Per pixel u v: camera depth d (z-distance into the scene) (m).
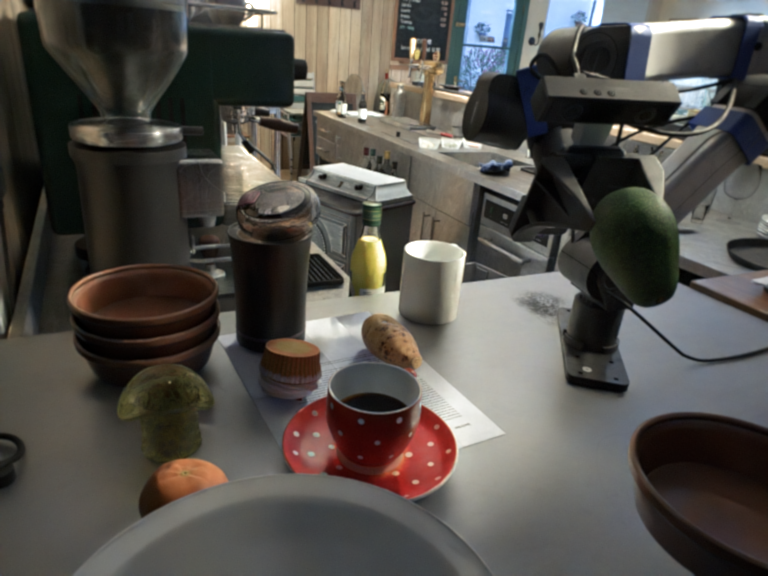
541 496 0.487
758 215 1.979
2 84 1.090
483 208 2.493
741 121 0.621
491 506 0.472
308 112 5.306
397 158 3.087
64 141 1.037
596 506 0.481
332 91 6.215
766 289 0.954
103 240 0.783
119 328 0.546
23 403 0.551
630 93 0.487
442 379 0.646
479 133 0.565
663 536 0.344
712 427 0.420
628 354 0.737
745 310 0.903
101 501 0.446
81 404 0.556
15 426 0.520
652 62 0.571
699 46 0.579
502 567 0.417
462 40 6.623
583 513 0.473
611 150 0.518
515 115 0.561
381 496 0.348
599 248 0.452
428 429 0.536
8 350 0.636
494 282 0.934
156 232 0.794
